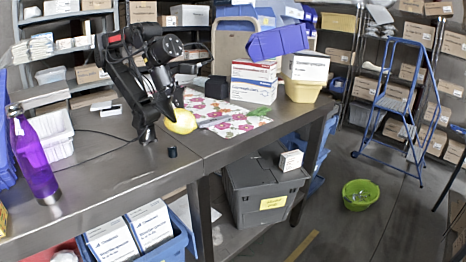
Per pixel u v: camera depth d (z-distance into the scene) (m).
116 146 0.674
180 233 0.811
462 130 2.090
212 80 1.122
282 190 1.080
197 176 0.649
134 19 1.960
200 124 0.806
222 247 1.071
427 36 2.057
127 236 0.633
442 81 2.076
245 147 0.767
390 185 2.126
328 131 1.771
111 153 0.634
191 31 2.966
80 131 0.756
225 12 1.952
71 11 1.383
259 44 0.981
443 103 2.523
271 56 1.011
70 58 2.103
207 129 0.812
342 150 2.797
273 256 1.426
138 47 0.518
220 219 1.246
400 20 2.618
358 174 2.317
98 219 0.454
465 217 1.219
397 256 1.337
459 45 1.792
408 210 1.768
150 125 0.690
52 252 0.710
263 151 1.253
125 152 0.645
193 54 2.689
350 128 3.456
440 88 2.119
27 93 0.688
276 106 1.070
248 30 1.835
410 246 1.399
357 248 1.451
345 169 2.405
